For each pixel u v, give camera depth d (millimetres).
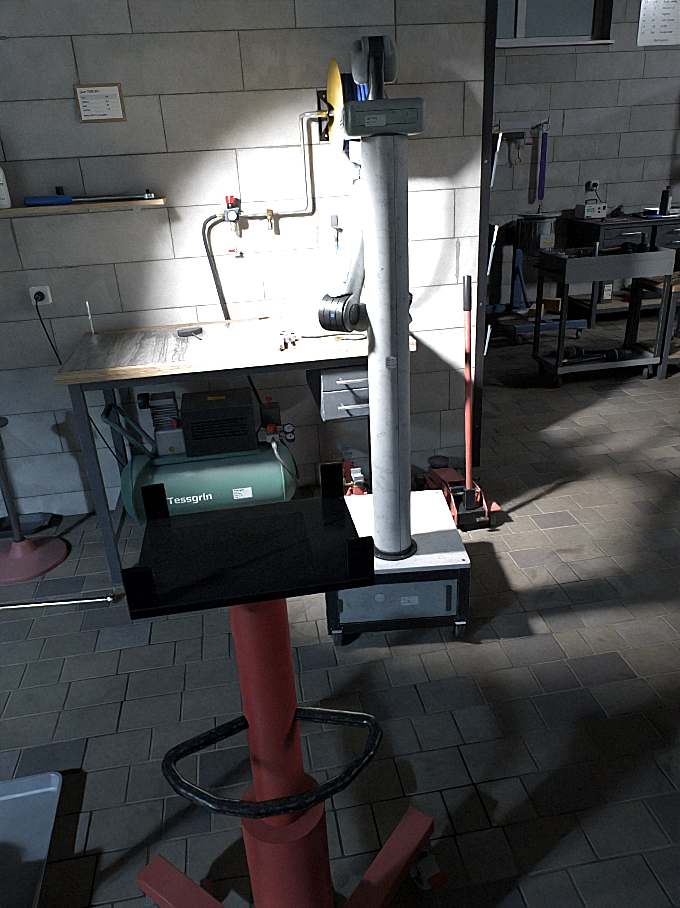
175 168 2634
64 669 2174
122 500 2854
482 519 2760
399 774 1742
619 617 2265
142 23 2430
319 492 3219
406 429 1972
